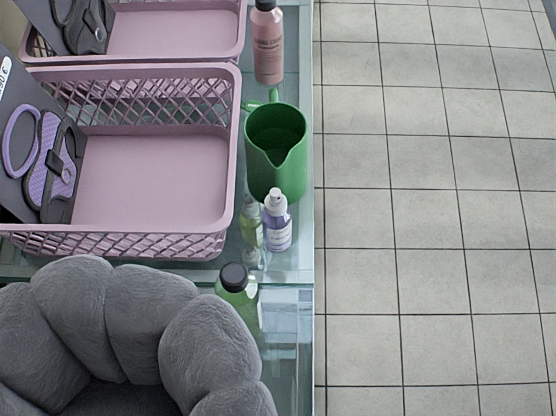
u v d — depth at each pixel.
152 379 0.729
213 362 0.617
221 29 1.088
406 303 1.809
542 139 2.073
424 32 2.306
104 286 0.656
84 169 0.956
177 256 0.865
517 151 2.051
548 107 2.138
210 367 0.616
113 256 0.870
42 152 0.845
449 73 2.210
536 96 2.161
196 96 0.995
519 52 2.260
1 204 0.766
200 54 0.887
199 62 0.906
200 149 0.969
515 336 1.754
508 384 1.689
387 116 2.122
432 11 2.359
